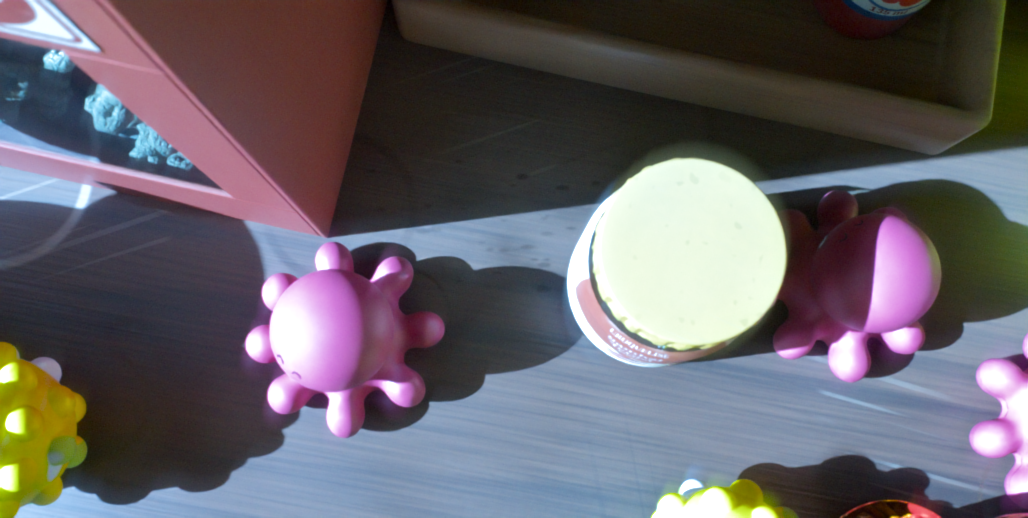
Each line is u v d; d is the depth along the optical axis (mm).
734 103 372
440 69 385
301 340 303
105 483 352
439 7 347
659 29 386
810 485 360
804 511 358
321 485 354
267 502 353
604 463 359
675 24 387
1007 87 391
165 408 357
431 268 370
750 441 362
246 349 347
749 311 280
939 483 362
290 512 352
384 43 386
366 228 372
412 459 357
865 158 384
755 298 280
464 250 372
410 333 346
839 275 319
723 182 286
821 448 362
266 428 357
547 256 372
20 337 360
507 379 363
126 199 371
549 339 367
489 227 374
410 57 385
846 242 321
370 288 316
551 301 369
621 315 281
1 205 369
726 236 283
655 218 284
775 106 366
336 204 373
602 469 358
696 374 366
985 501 361
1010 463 364
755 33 387
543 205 376
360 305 308
